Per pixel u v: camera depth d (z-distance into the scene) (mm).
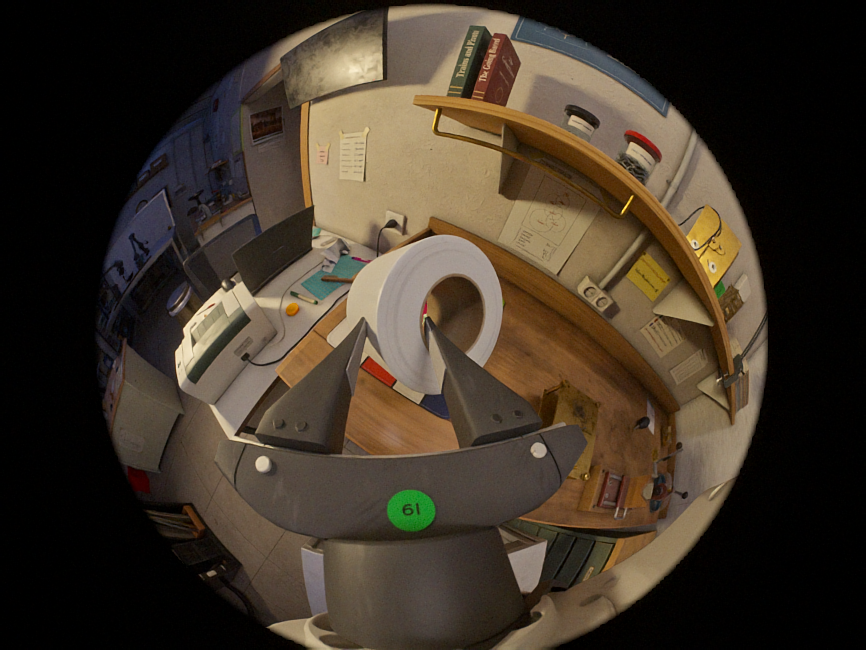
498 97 143
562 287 495
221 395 337
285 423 53
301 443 50
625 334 463
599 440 339
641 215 178
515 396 79
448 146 363
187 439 506
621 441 342
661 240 183
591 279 429
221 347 305
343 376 86
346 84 170
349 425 287
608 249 348
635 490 174
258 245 420
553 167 286
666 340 343
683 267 148
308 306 576
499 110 125
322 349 348
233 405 344
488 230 520
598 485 237
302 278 637
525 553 177
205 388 273
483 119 177
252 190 860
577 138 106
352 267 709
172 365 695
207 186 1040
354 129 378
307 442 50
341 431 71
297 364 319
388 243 747
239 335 355
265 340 450
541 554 171
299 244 630
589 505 214
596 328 507
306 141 434
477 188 435
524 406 73
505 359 419
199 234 607
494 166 362
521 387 388
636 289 353
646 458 307
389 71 162
